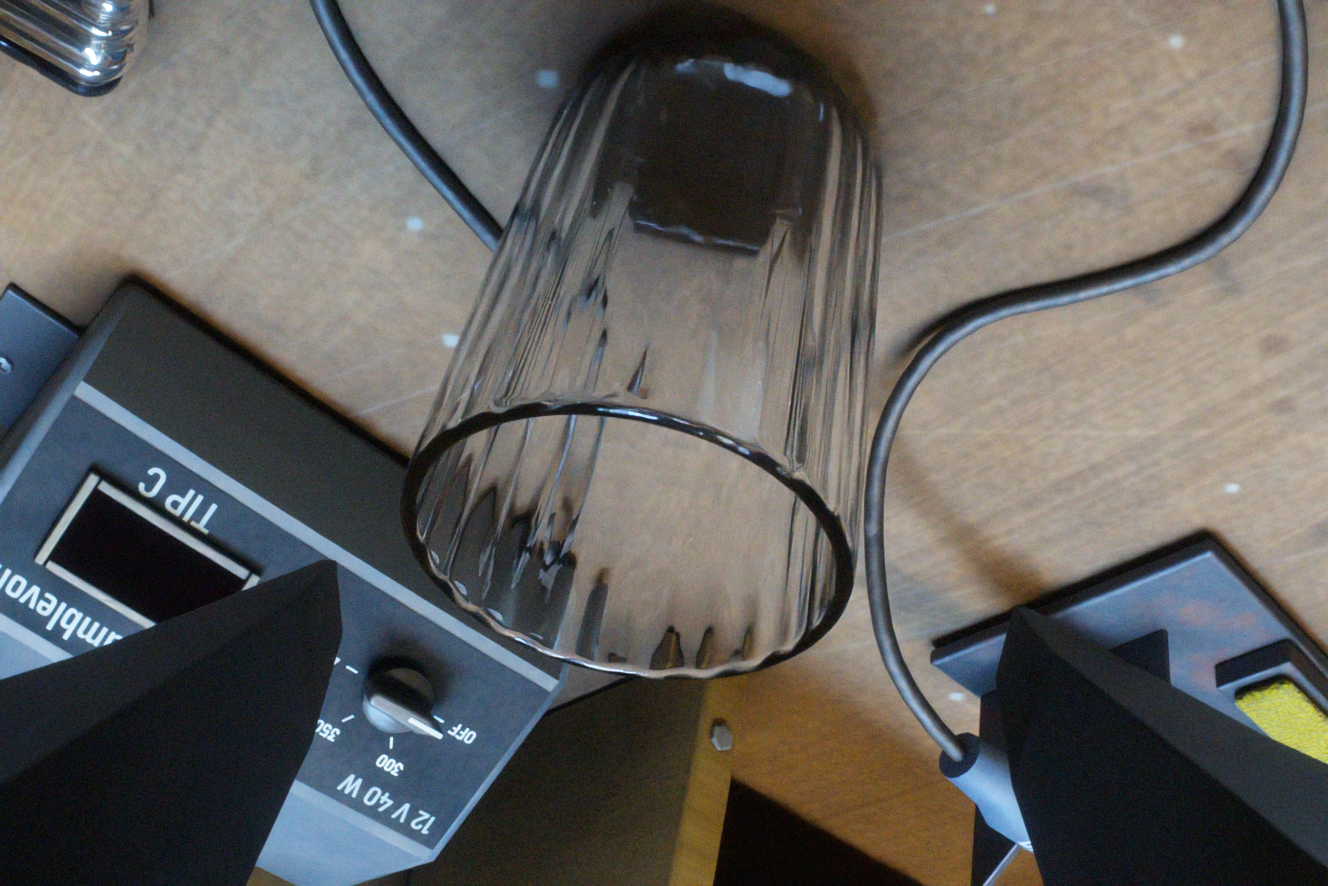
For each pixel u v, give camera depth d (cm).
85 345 29.1
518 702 34.3
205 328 32.0
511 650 34.0
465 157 26.7
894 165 25.2
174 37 25.4
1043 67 22.9
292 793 32.7
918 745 41.5
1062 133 23.9
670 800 35.7
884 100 24.1
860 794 44.6
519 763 42.9
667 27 23.7
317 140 26.9
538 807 40.5
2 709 9.1
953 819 45.1
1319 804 9.0
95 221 29.7
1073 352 28.0
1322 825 8.6
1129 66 22.5
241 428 31.0
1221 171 23.8
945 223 26.0
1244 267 25.4
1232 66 22.1
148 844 10.0
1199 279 25.8
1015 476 31.3
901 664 29.2
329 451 32.5
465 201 27.2
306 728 13.2
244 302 31.1
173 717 10.2
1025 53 22.8
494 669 33.9
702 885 34.3
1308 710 33.3
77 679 9.9
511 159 26.6
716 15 23.3
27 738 8.6
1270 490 30.1
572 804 39.1
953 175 25.1
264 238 29.3
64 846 8.7
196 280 30.7
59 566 28.9
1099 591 33.1
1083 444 30.0
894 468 31.8
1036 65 22.9
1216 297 26.1
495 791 43.0
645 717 38.9
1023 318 27.5
